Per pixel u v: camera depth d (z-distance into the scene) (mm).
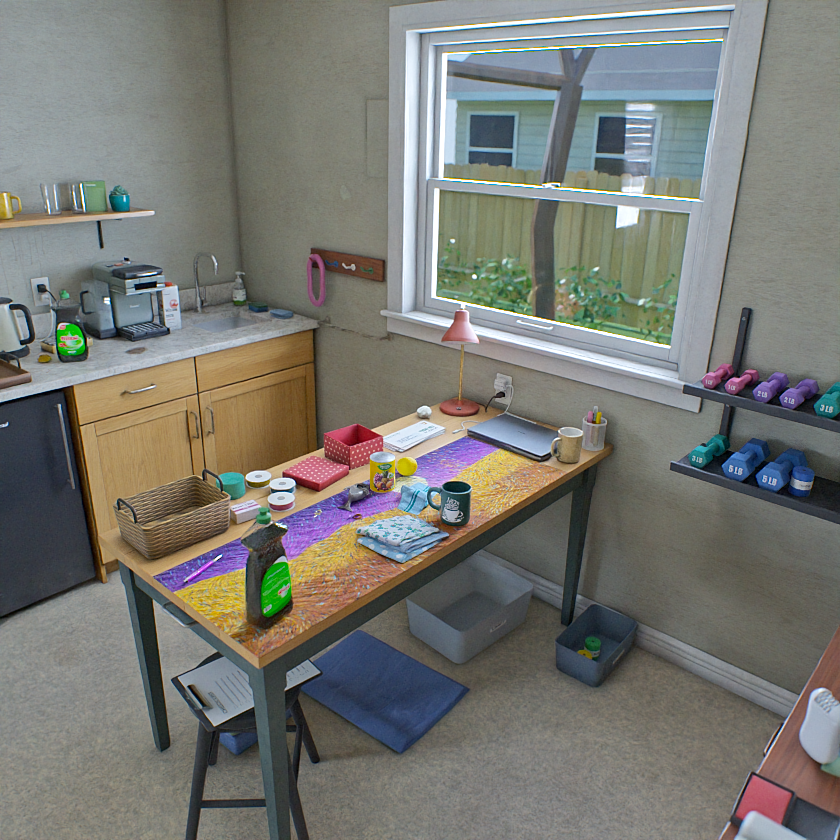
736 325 2149
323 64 2975
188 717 2312
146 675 2064
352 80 2893
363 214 3052
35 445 2617
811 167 1904
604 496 2625
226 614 1612
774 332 2082
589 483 2544
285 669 1602
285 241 3441
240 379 3192
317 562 1814
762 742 2260
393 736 2228
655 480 2469
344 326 3322
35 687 2413
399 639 2697
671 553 2502
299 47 3040
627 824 1982
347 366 3382
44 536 2734
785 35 1860
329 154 3091
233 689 1808
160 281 3042
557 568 2862
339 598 1677
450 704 2383
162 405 2934
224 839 1913
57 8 2781
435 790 2077
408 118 2772
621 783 2110
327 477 2193
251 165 3460
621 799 2058
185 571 1763
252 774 2113
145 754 2169
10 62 2712
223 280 3684
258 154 3404
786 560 2236
